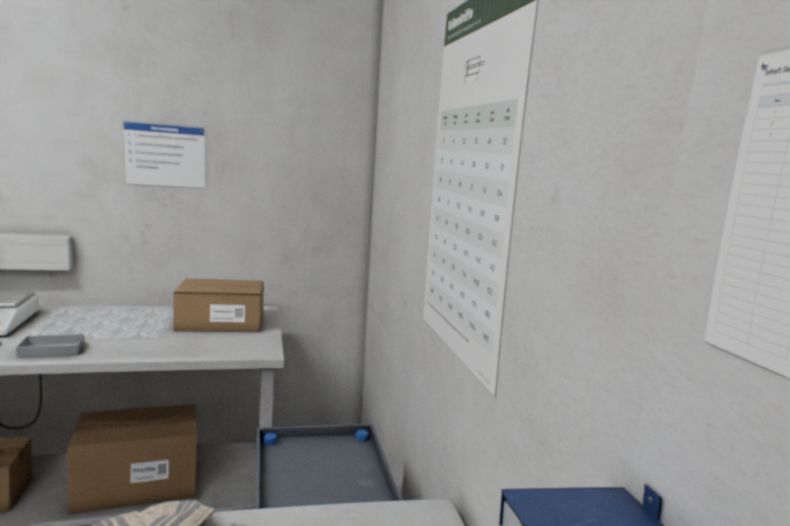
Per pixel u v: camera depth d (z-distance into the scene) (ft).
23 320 7.591
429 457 6.020
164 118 8.511
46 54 8.149
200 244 8.915
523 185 4.002
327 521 4.757
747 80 2.274
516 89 4.131
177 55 8.390
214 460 8.686
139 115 8.453
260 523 4.700
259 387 8.953
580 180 3.317
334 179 9.057
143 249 8.798
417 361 6.500
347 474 5.897
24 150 8.317
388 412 7.864
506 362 4.216
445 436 5.528
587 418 3.217
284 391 9.573
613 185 3.021
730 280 2.292
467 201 5.009
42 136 8.318
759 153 2.192
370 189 9.178
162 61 8.374
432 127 6.105
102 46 8.230
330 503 5.428
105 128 8.417
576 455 3.324
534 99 3.889
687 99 2.556
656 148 2.724
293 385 9.579
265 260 9.119
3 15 8.002
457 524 4.820
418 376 6.452
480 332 4.669
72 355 6.666
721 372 2.345
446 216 5.552
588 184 3.239
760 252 2.172
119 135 8.461
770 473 2.153
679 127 2.592
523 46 4.051
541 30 3.836
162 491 7.693
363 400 9.672
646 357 2.755
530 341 3.859
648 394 2.743
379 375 8.467
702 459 2.442
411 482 6.687
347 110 8.897
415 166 6.726
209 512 4.585
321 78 8.752
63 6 8.081
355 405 9.825
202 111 8.572
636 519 2.671
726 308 2.308
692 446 2.491
